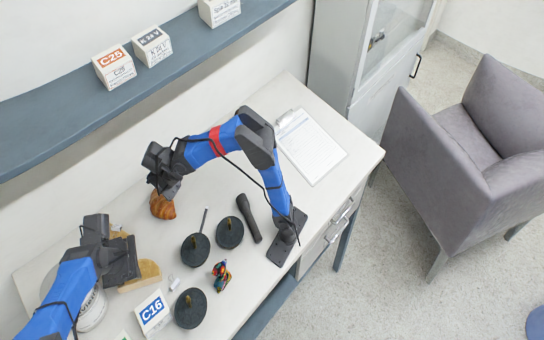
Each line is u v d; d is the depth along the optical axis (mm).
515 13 2845
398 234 2201
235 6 1066
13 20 795
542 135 1766
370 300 1963
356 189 1401
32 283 1066
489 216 1565
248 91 1537
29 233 1059
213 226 1180
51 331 573
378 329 1876
